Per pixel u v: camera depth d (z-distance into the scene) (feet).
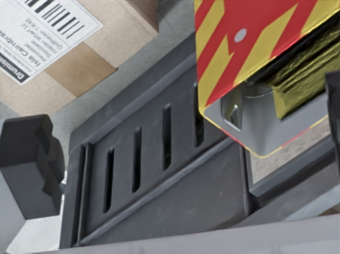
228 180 2.025
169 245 0.430
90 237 2.366
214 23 1.492
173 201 2.164
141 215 2.249
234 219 1.923
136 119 2.572
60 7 2.089
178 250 0.425
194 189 2.119
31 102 2.327
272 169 1.862
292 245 0.411
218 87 1.362
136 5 2.120
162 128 2.419
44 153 0.562
